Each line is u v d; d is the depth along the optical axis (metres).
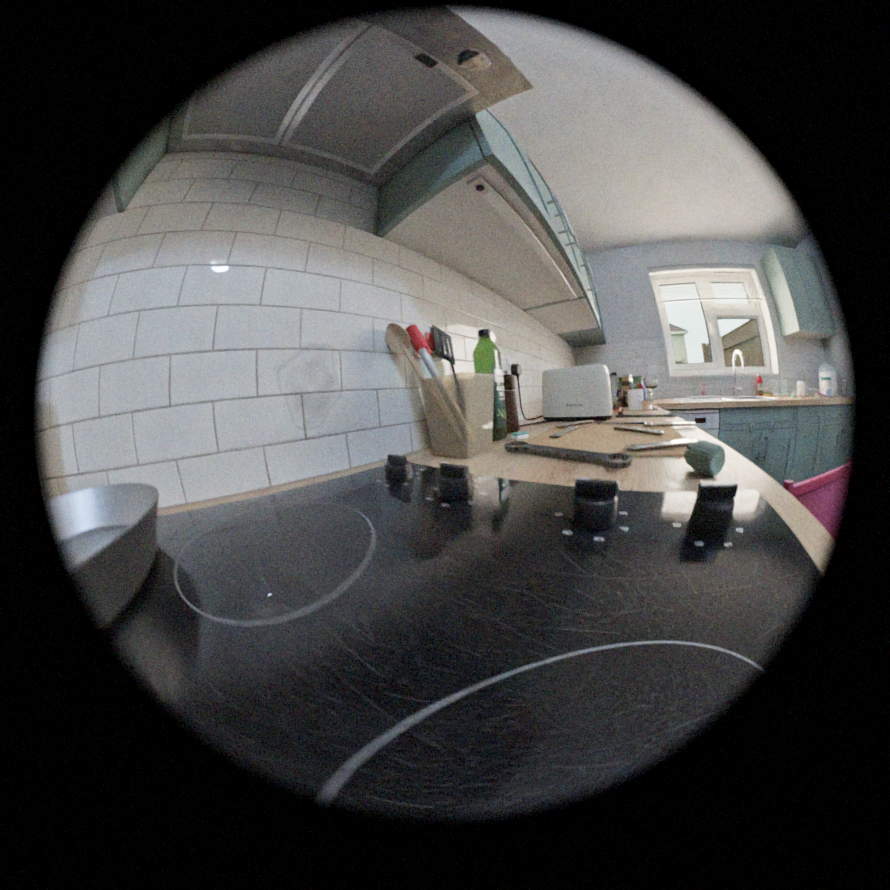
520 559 0.121
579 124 0.364
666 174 0.410
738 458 0.143
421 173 0.313
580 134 0.429
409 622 0.080
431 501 0.226
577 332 1.388
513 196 0.318
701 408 0.891
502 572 0.112
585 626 0.060
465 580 0.109
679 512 0.111
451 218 0.395
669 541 0.089
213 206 0.150
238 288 0.237
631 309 1.493
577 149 0.542
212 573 0.079
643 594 0.063
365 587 0.104
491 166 0.242
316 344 0.352
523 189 0.295
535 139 0.550
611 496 0.135
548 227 0.409
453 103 0.161
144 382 0.132
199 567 0.078
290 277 0.303
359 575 0.114
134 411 0.118
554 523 0.155
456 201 0.340
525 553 0.126
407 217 0.379
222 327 0.228
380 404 0.452
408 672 0.051
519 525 0.162
